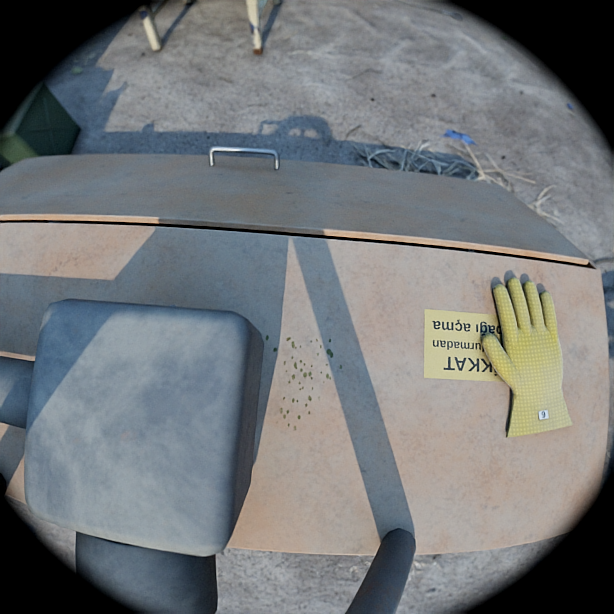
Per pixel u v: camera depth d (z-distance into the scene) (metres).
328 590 0.726
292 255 0.444
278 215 0.476
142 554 0.231
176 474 0.233
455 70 1.069
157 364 0.249
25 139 0.736
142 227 0.447
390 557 0.314
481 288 0.442
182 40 1.068
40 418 0.237
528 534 0.374
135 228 0.446
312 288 0.435
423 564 0.741
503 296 0.422
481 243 0.456
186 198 0.506
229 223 0.451
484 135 1.009
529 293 0.425
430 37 1.107
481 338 0.427
